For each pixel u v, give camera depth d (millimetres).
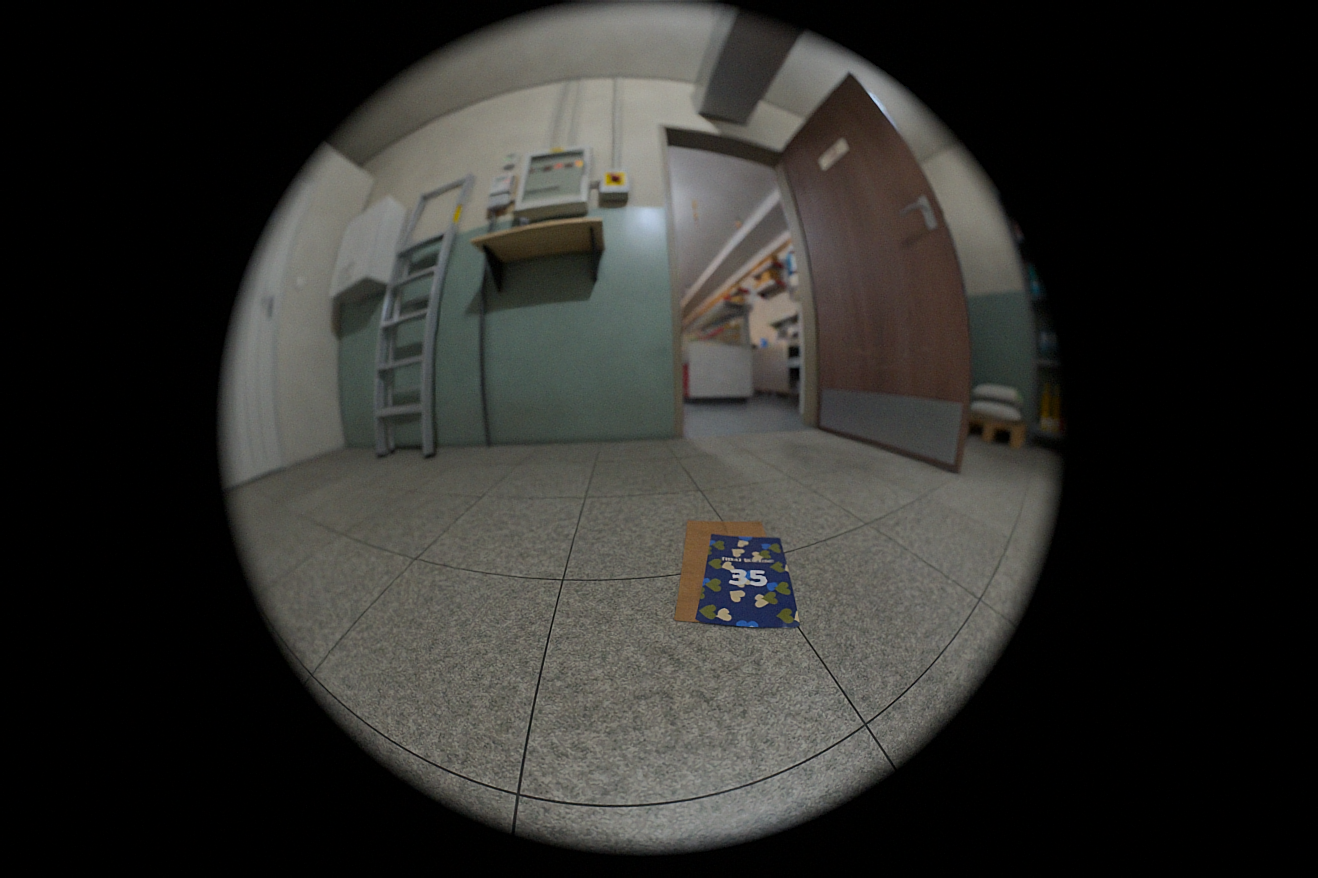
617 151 928
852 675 119
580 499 614
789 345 3457
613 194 973
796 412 2129
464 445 1180
